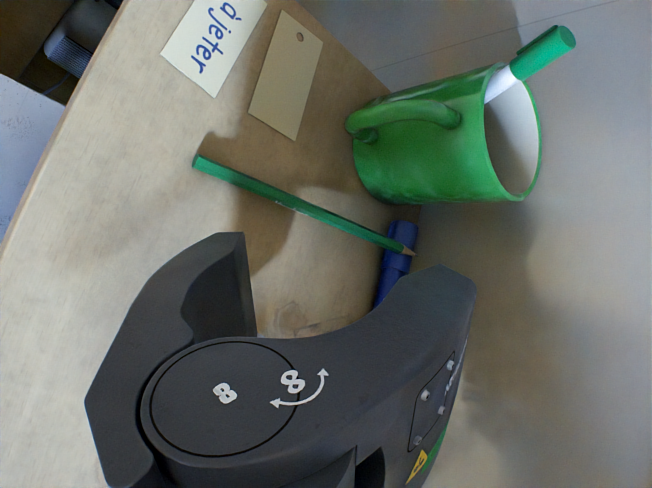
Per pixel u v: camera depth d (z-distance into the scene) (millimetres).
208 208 246
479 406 279
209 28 244
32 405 187
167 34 229
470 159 255
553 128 317
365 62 505
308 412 114
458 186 273
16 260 184
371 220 330
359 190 322
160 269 169
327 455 112
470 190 271
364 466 148
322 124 299
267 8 270
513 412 264
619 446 219
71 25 837
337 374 124
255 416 113
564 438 239
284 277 279
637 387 224
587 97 307
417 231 335
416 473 160
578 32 331
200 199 243
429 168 276
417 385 129
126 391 119
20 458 183
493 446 263
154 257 226
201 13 240
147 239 224
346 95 314
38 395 189
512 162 307
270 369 126
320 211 277
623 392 228
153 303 150
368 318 143
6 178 354
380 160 298
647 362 225
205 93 244
